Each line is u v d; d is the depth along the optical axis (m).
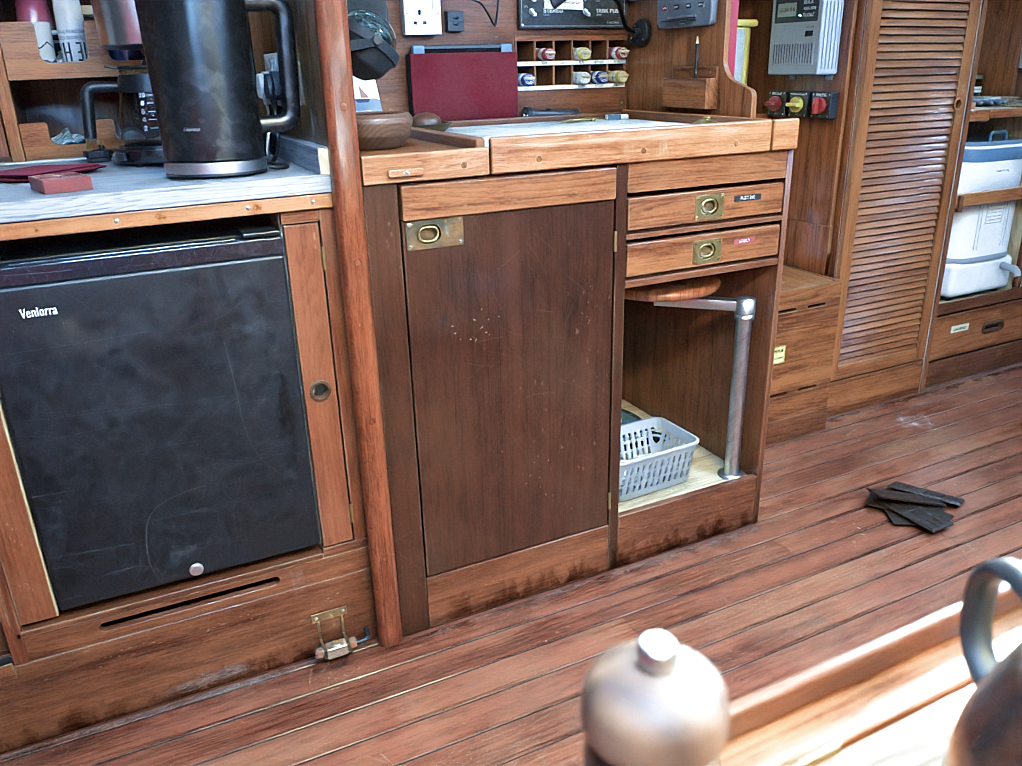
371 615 1.576
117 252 1.196
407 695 1.450
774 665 1.496
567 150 1.408
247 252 1.252
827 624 1.600
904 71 2.214
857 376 2.523
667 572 1.781
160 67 1.189
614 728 0.247
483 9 1.872
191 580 1.411
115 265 1.175
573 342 1.556
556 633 1.599
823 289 2.261
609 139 1.438
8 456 1.199
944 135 2.367
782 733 0.398
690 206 1.575
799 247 2.413
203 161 1.219
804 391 2.359
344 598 1.536
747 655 1.524
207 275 1.237
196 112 1.195
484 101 1.911
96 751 1.341
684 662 0.260
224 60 1.191
